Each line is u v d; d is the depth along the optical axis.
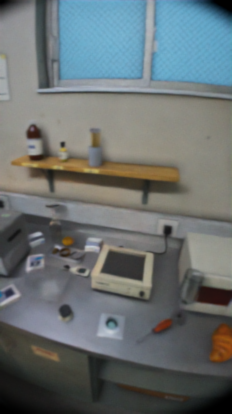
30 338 0.675
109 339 0.591
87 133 0.854
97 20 0.726
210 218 0.891
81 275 0.807
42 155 0.875
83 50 0.793
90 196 0.993
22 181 1.054
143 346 0.572
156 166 0.831
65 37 0.782
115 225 0.979
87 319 0.650
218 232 0.862
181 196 0.879
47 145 0.925
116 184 0.929
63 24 0.758
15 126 0.919
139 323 0.641
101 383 0.993
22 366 0.878
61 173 0.974
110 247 0.859
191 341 0.581
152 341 0.585
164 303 0.710
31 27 0.703
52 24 0.759
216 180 0.810
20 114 0.886
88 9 0.711
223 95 0.658
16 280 0.784
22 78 0.809
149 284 0.687
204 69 0.746
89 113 0.814
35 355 0.749
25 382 1.082
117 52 0.769
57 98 0.816
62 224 1.105
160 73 0.795
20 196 1.046
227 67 0.720
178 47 0.733
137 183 0.902
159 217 0.900
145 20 0.690
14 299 0.687
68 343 0.574
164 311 0.681
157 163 0.840
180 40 0.719
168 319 0.629
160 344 0.576
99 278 0.722
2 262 0.754
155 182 0.879
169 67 0.776
